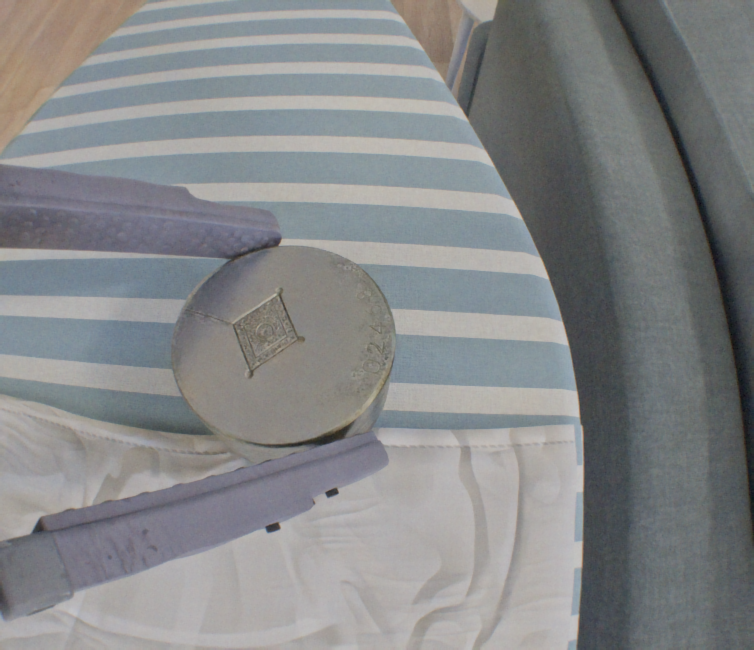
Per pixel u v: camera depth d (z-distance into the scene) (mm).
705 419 282
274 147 222
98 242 122
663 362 296
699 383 291
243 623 150
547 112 412
